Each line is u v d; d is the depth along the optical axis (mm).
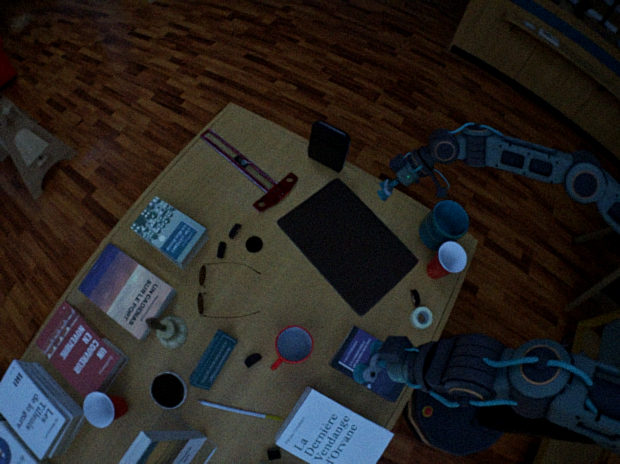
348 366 708
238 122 1021
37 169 1644
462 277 853
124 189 1801
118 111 2050
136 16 2585
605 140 2111
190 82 2179
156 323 627
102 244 830
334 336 775
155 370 712
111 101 2091
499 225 1847
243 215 890
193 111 2062
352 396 717
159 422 661
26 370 592
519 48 2094
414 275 848
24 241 1622
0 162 1846
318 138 872
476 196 1921
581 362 242
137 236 847
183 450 566
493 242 1797
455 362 333
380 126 2090
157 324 631
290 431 600
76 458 591
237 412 683
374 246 870
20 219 1677
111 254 777
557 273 1736
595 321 1291
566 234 1860
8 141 1354
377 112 2142
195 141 983
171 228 806
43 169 1690
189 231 805
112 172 1844
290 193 925
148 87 2152
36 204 1727
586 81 1885
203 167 946
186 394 689
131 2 2718
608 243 1578
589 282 1720
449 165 2002
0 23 2751
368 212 909
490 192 1943
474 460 1288
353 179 956
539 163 575
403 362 408
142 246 837
